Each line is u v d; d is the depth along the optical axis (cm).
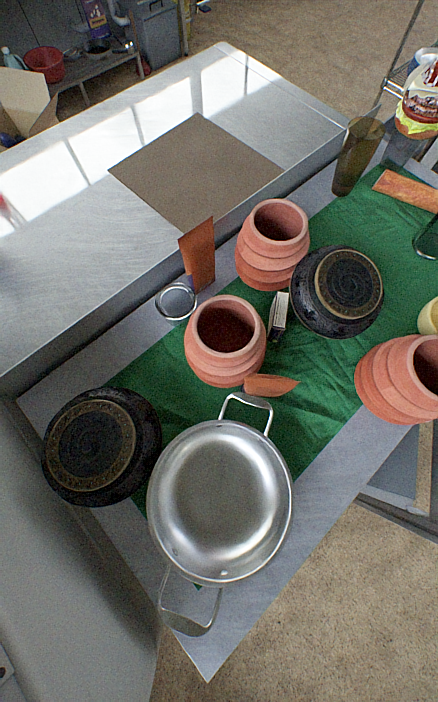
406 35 130.7
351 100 227.6
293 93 85.6
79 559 41.4
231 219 62.4
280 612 112.9
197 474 48.3
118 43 222.1
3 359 55.1
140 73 229.5
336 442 50.7
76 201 69.5
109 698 29.8
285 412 52.3
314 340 57.5
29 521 38.6
